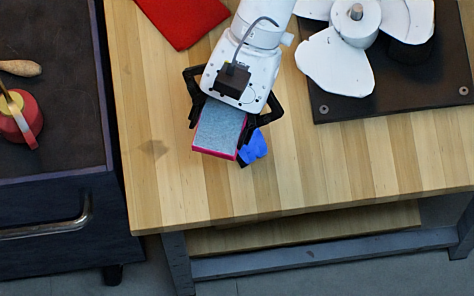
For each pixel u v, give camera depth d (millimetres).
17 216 2568
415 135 2377
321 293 3210
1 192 2401
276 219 3055
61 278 3221
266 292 3211
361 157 2366
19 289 3214
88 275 3223
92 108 2416
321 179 2356
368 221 3053
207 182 2354
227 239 3042
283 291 3211
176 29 2422
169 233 2581
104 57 2528
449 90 2379
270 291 3212
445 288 3213
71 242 2822
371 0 2335
